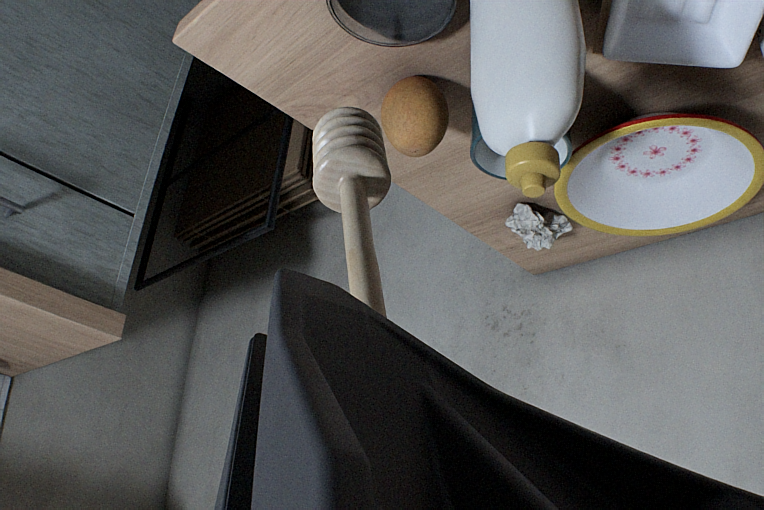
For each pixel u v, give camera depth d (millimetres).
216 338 1509
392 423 80
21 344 928
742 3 387
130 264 883
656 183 657
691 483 75
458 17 484
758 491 591
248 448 93
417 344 102
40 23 849
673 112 549
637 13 428
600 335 811
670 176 645
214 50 539
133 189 917
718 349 688
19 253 760
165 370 1510
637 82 529
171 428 1478
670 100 544
